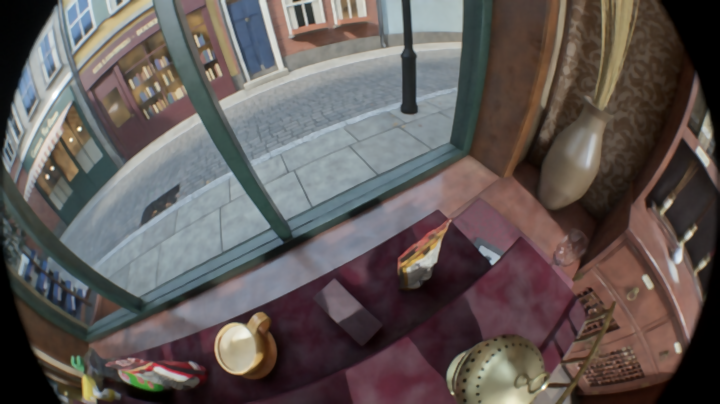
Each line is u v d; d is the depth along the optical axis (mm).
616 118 309
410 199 708
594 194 496
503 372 103
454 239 446
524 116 513
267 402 174
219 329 354
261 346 281
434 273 402
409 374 193
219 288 555
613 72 194
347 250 610
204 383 260
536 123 616
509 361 108
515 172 728
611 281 293
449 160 781
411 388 180
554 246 491
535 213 587
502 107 573
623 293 241
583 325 166
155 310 474
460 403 108
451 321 229
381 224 657
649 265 153
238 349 317
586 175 389
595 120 313
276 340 341
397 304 372
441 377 183
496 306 227
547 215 570
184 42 195
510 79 489
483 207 638
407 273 318
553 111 558
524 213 596
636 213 235
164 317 473
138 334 405
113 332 375
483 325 215
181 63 214
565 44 357
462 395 110
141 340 392
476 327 216
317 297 329
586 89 379
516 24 357
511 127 578
